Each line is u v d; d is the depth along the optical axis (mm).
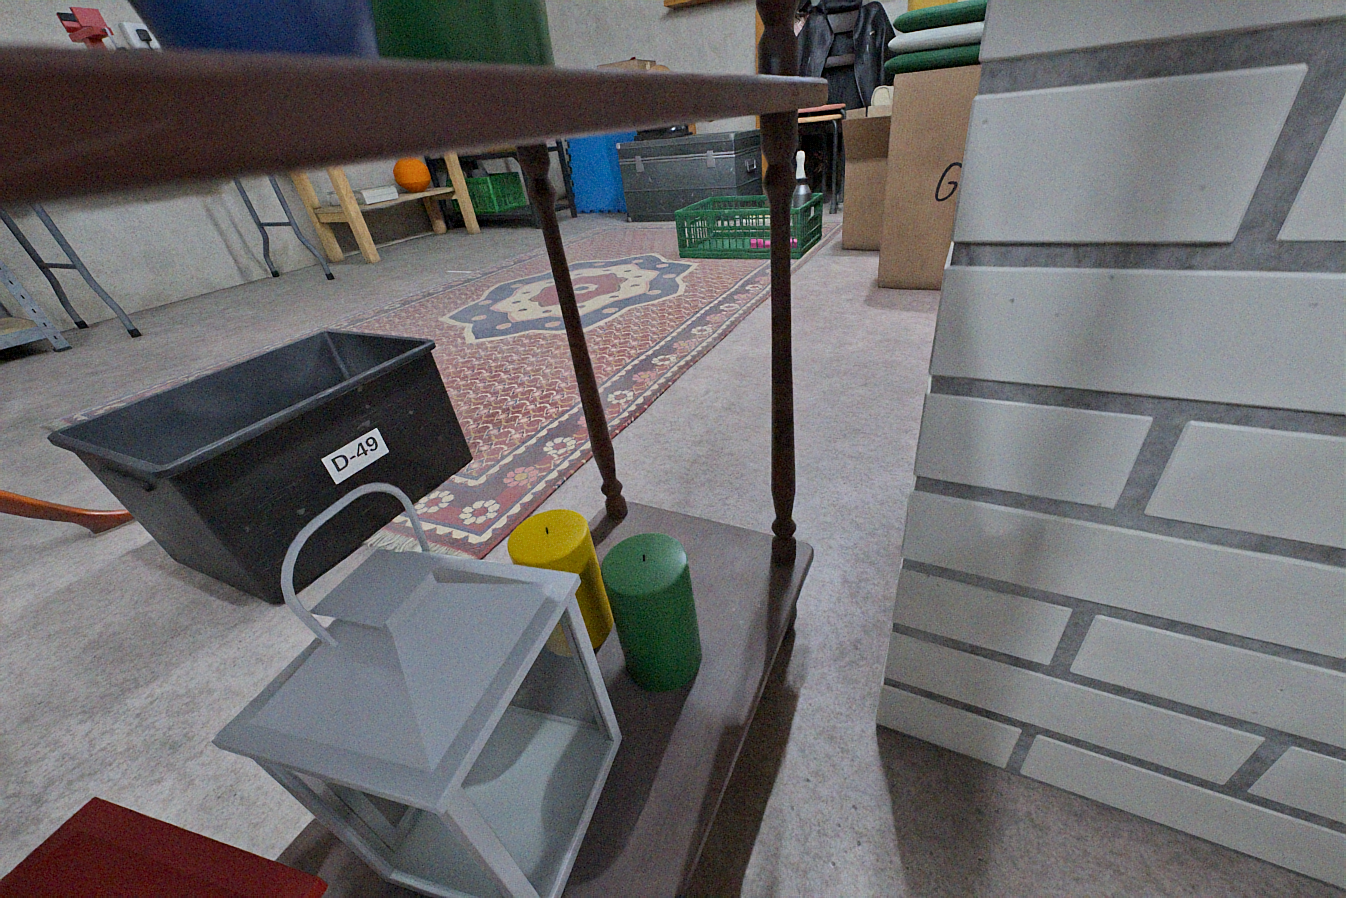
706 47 3717
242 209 2632
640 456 966
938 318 290
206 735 568
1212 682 337
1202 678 338
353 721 235
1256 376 244
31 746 575
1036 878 405
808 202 2066
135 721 590
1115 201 232
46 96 59
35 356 1878
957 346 293
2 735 590
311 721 240
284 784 267
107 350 1863
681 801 365
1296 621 294
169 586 777
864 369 1194
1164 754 384
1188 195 221
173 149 69
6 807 521
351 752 231
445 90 102
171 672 644
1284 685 318
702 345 1388
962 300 279
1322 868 378
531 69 122
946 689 444
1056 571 340
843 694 544
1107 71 214
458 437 952
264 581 698
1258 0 188
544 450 1002
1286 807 366
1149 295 245
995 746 455
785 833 445
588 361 527
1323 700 313
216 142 73
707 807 360
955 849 425
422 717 230
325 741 236
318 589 744
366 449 797
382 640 242
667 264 2196
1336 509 259
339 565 783
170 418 792
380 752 228
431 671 242
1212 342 244
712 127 3980
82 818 217
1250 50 195
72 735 582
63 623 731
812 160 3466
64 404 1449
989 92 232
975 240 262
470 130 108
